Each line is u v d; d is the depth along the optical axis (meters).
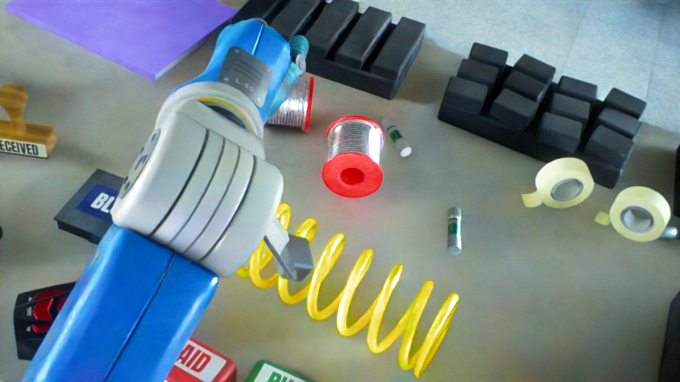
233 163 0.399
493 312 0.707
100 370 0.388
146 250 0.392
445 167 0.838
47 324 0.605
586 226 0.800
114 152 0.792
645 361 0.688
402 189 0.806
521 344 0.685
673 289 0.753
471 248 0.759
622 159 0.817
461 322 0.694
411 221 0.775
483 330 0.691
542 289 0.733
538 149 0.853
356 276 0.623
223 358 0.548
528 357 0.676
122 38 0.913
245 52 0.516
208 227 0.390
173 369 0.537
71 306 0.398
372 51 0.925
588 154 0.839
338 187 0.777
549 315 0.712
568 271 0.753
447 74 0.959
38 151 0.763
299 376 0.545
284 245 0.489
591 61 2.883
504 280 0.735
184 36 0.931
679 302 0.707
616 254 0.777
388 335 0.666
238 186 0.395
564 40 2.963
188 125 0.397
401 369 0.652
